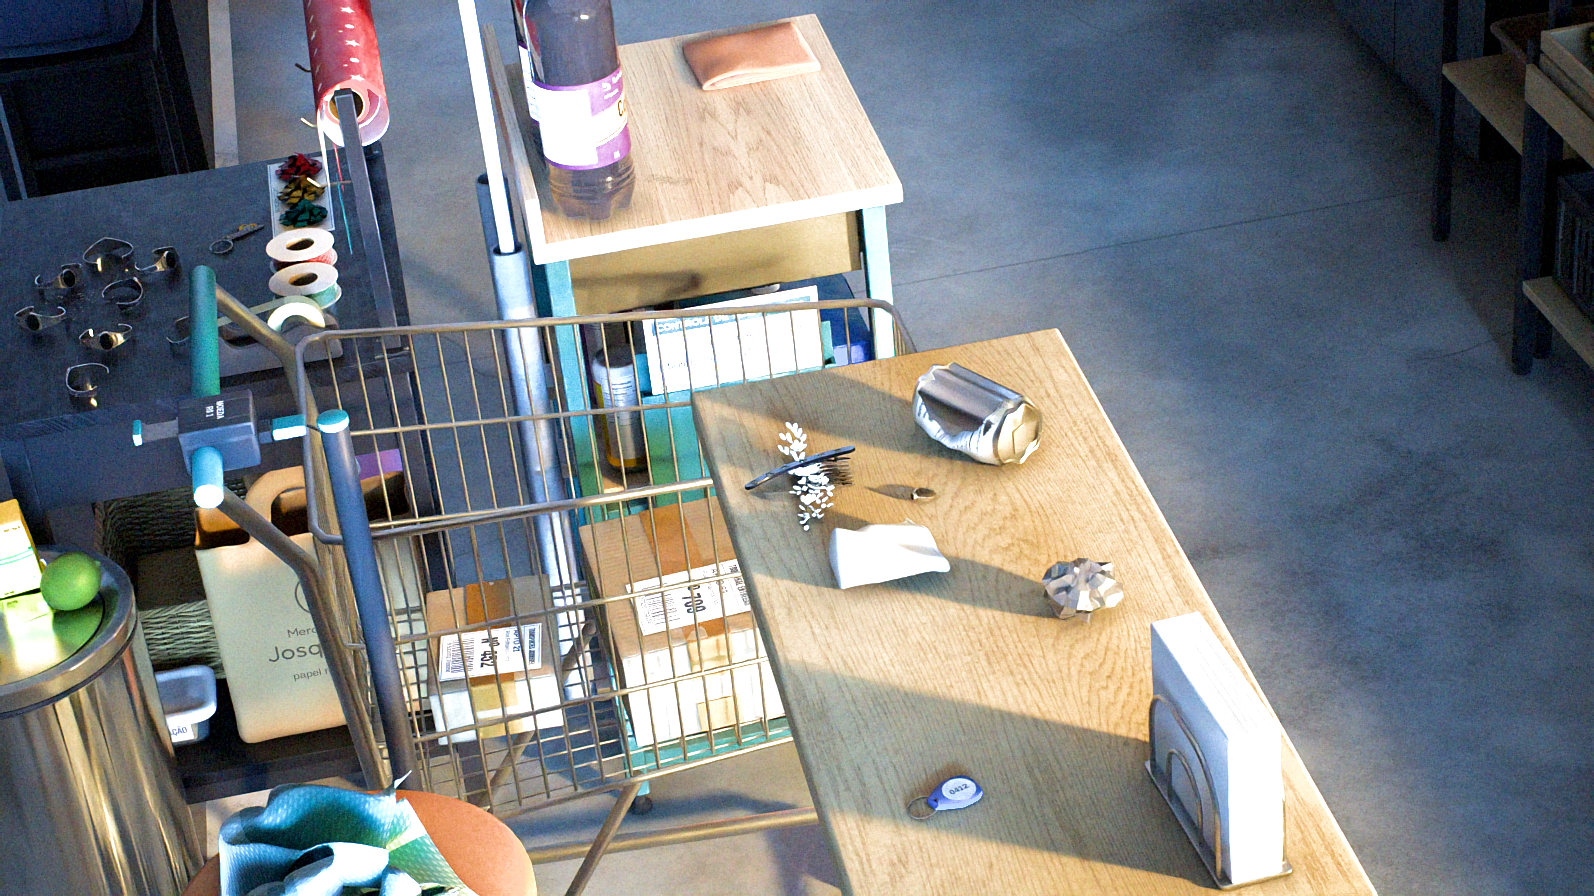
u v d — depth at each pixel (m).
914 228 5.102
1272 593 4.059
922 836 2.062
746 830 3.525
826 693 2.218
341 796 2.505
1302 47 5.574
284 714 3.649
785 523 2.426
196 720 3.633
